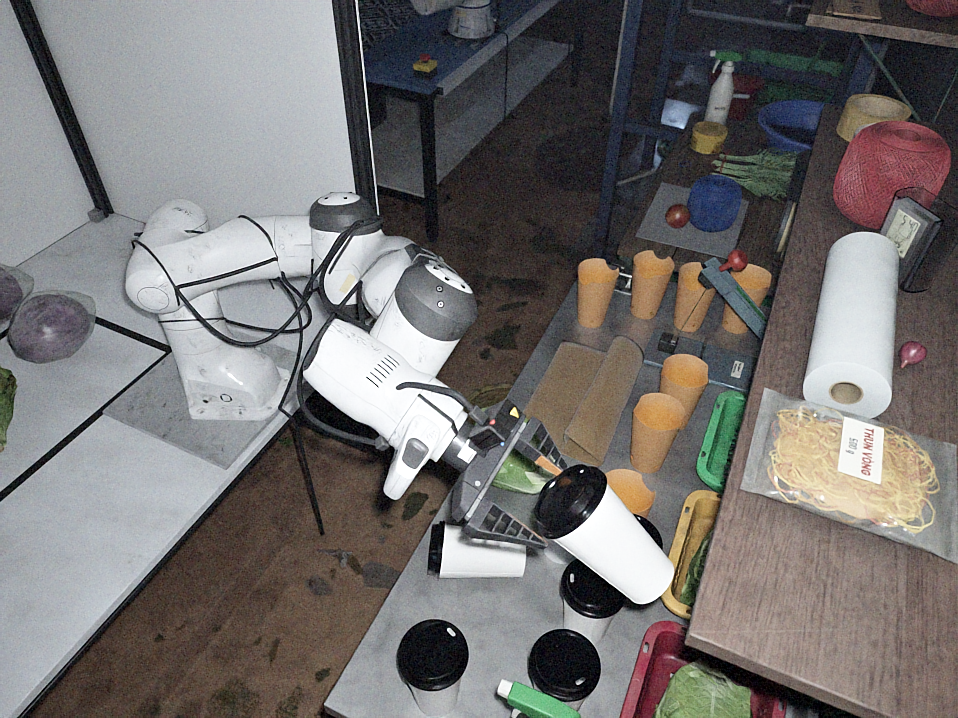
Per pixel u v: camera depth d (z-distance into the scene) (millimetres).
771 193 2029
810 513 663
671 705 923
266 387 1431
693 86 4428
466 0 2890
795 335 842
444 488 2231
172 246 1187
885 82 2552
